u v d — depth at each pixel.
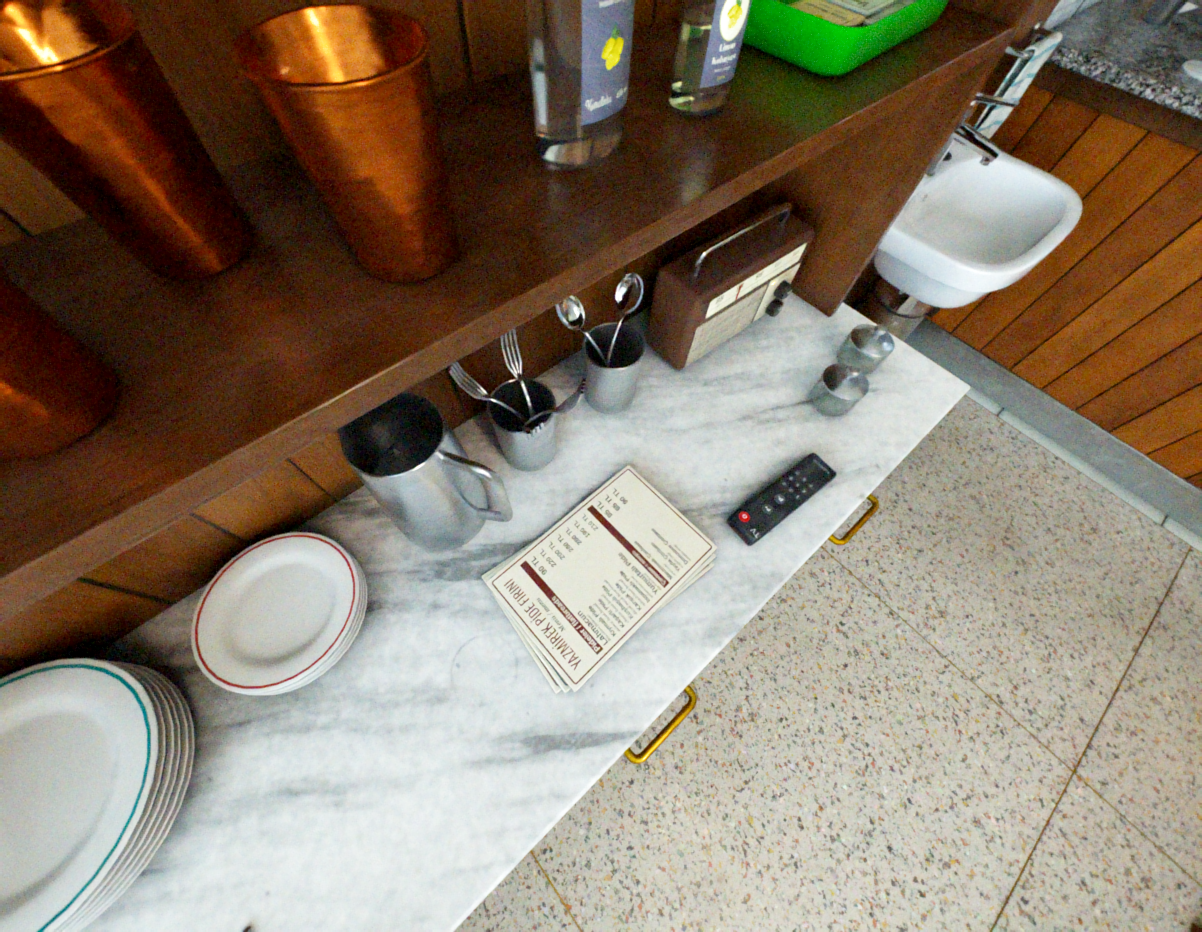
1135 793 1.216
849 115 0.357
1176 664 1.375
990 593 1.460
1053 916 1.093
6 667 0.442
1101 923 1.090
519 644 0.522
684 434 0.664
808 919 1.077
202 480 0.199
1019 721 1.289
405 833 0.438
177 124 0.207
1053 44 1.109
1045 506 1.614
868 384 0.652
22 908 0.361
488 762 0.467
